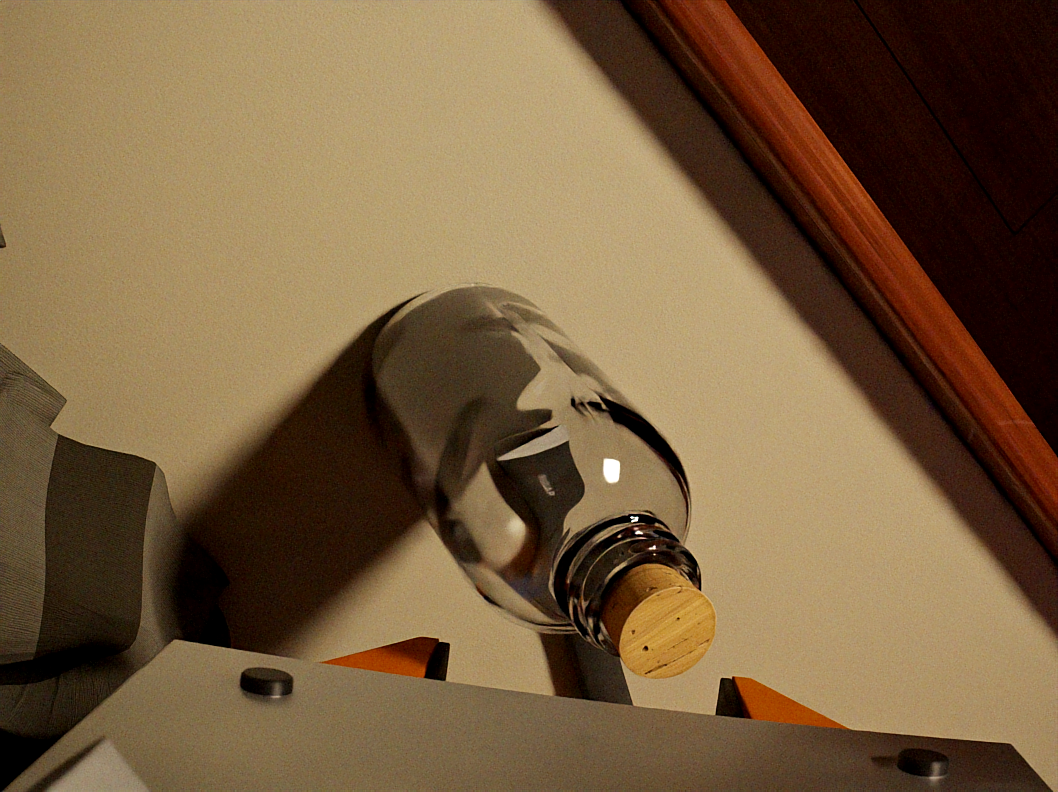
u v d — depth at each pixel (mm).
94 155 279
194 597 304
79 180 279
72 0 269
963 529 390
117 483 282
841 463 368
